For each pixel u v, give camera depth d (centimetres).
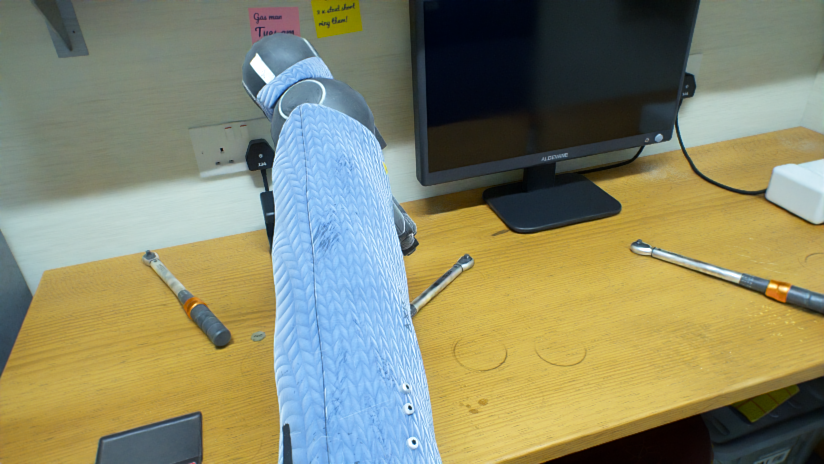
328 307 34.6
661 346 76.1
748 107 130.3
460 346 77.7
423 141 94.7
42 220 95.6
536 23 90.7
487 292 87.4
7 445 67.4
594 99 100.7
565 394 69.8
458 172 99.5
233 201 103.9
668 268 90.6
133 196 98.1
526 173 109.4
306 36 94.1
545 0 89.3
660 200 109.1
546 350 76.3
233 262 97.6
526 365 74.2
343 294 35.3
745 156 123.5
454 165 98.5
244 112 97.0
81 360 78.8
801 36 125.1
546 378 72.1
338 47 96.5
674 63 102.2
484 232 102.2
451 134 95.5
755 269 89.5
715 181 113.1
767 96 130.4
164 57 89.4
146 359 78.4
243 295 89.6
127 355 79.2
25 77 85.2
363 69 99.6
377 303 35.6
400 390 32.2
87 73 87.3
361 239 38.1
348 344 33.0
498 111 96.1
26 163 90.8
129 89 90.0
